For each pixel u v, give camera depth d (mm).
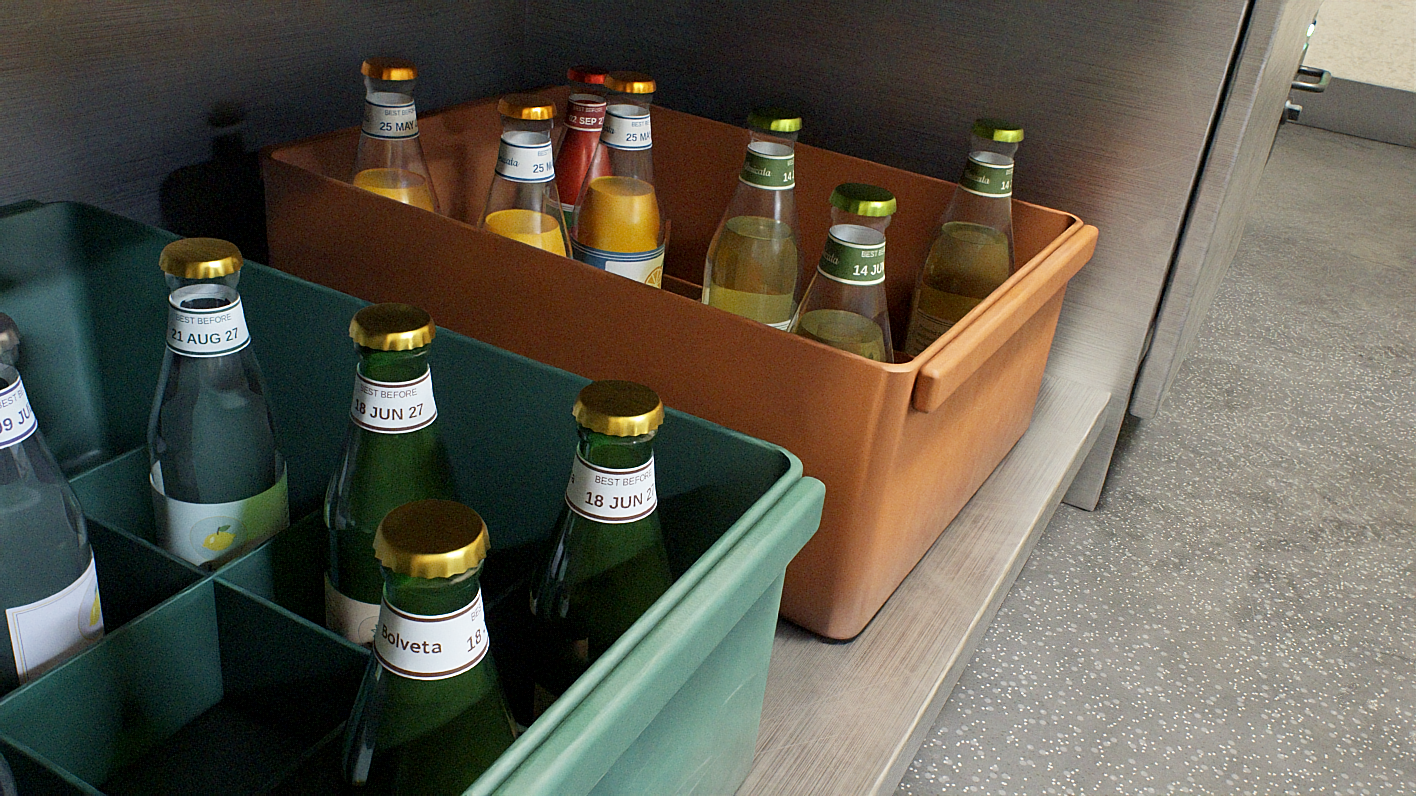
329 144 716
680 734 395
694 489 463
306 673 458
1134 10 781
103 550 494
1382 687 764
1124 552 874
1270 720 723
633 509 407
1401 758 705
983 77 843
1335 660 785
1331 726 724
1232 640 792
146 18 697
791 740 519
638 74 710
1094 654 762
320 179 653
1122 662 757
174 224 759
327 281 678
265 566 490
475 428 507
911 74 867
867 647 582
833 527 555
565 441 485
